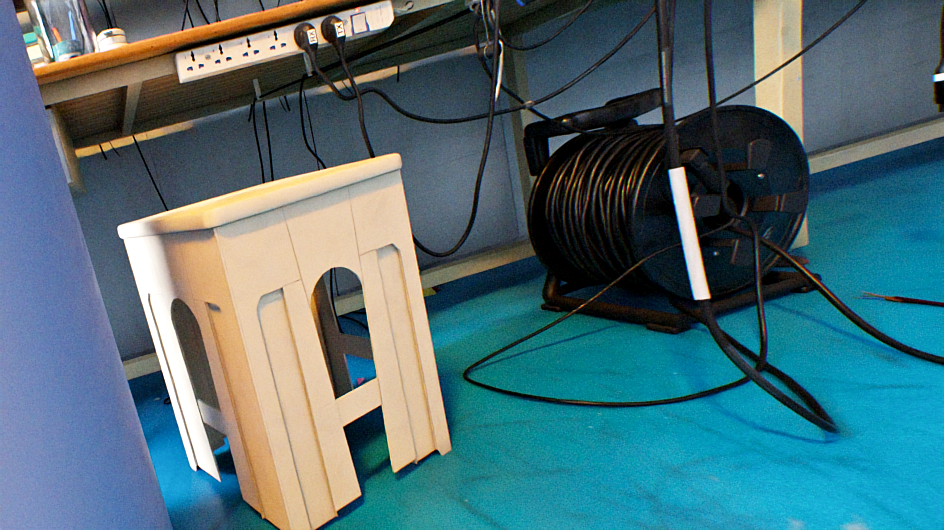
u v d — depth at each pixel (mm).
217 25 762
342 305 1241
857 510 524
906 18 1792
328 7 788
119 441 436
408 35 954
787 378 715
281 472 619
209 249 587
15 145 378
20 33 448
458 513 630
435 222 1686
